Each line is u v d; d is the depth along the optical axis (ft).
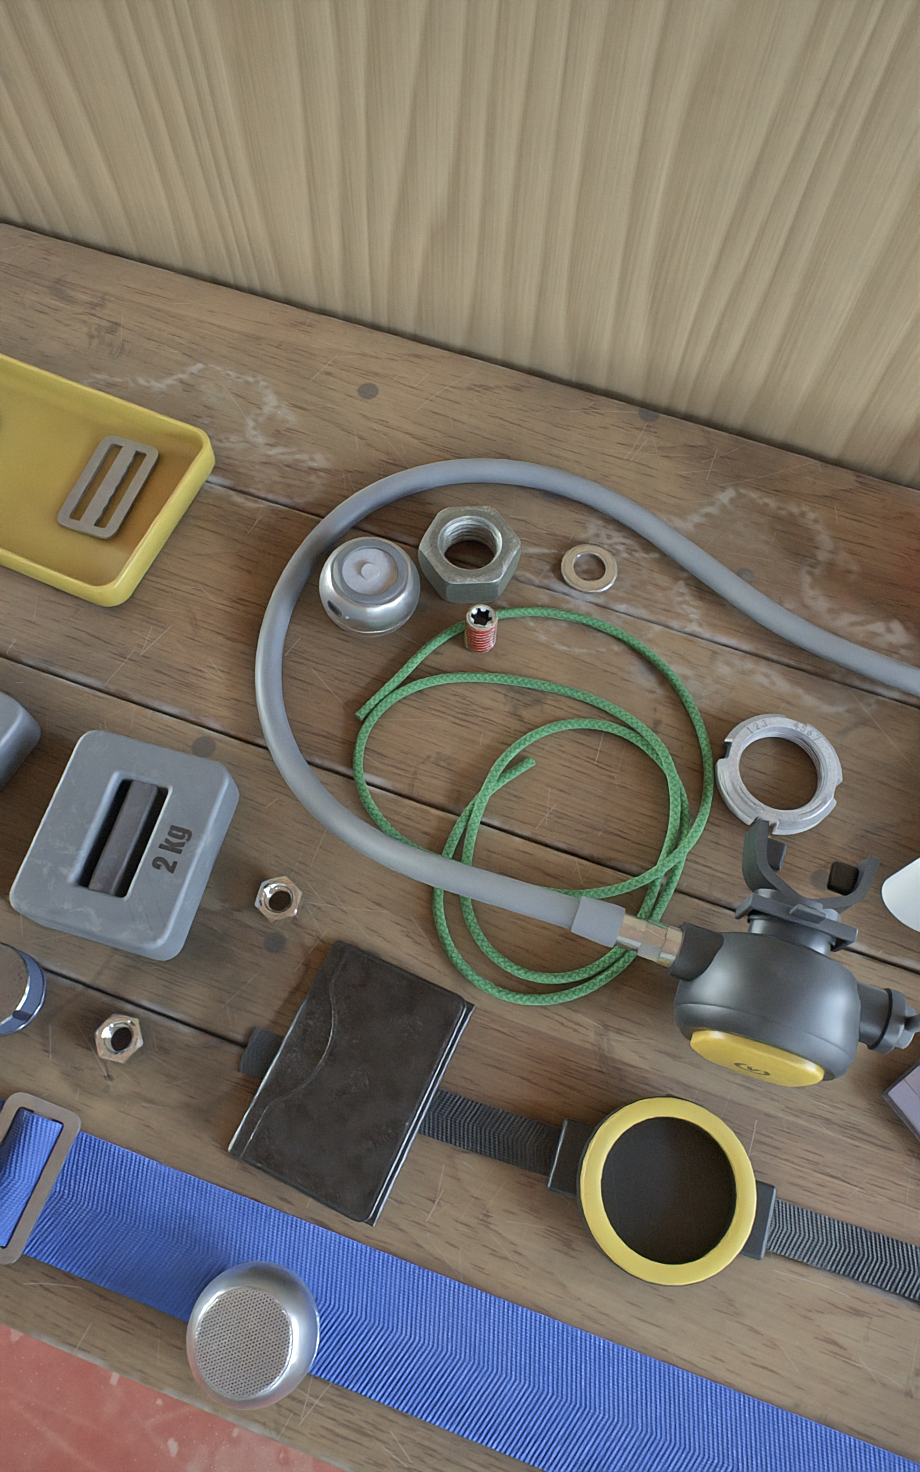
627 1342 1.370
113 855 1.523
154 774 1.559
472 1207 1.429
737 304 1.712
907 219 1.479
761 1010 1.286
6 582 1.792
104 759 1.566
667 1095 1.465
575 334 1.895
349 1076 1.456
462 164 1.653
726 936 1.376
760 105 1.407
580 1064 1.505
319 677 1.734
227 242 1.987
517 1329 1.367
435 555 1.740
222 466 1.893
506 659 1.754
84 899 1.484
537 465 1.858
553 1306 1.384
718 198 1.552
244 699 1.716
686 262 1.673
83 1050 1.498
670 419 1.954
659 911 1.576
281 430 1.926
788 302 1.674
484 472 1.856
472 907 1.591
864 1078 1.505
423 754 1.685
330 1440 1.321
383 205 1.781
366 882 1.603
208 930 1.569
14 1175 1.403
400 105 1.596
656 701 1.730
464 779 1.670
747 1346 1.370
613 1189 1.415
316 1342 1.292
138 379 1.966
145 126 1.803
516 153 1.602
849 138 1.405
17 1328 1.364
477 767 1.679
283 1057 1.482
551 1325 1.369
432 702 1.721
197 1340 1.254
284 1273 1.314
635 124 1.493
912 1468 1.315
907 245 1.514
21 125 1.899
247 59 1.615
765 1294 1.394
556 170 1.605
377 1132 1.420
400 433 1.929
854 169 1.441
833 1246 1.414
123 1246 1.395
